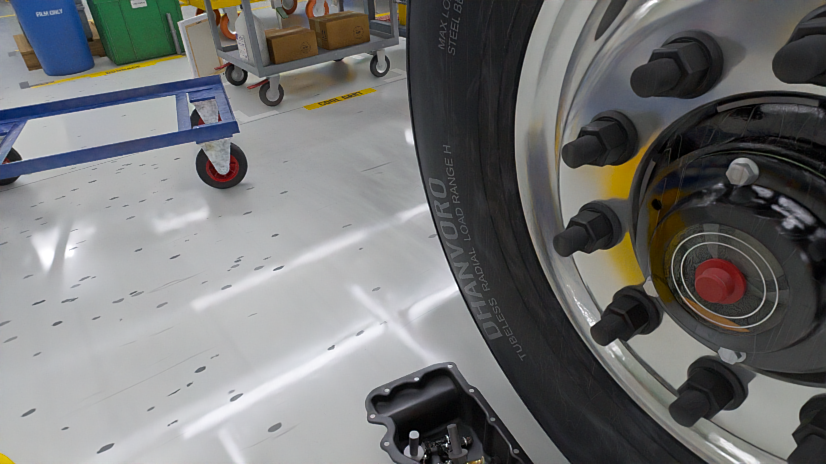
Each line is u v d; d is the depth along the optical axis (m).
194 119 2.225
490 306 0.767
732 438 0.561
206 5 2.791
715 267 0.356
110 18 3.448
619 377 0.636
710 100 0.382
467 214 0.733
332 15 2.929
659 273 0.399
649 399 0.615
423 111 0.731
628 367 0.633
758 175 0.338
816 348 0.348
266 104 2.656
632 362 0.633
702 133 0.401
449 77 0.657
